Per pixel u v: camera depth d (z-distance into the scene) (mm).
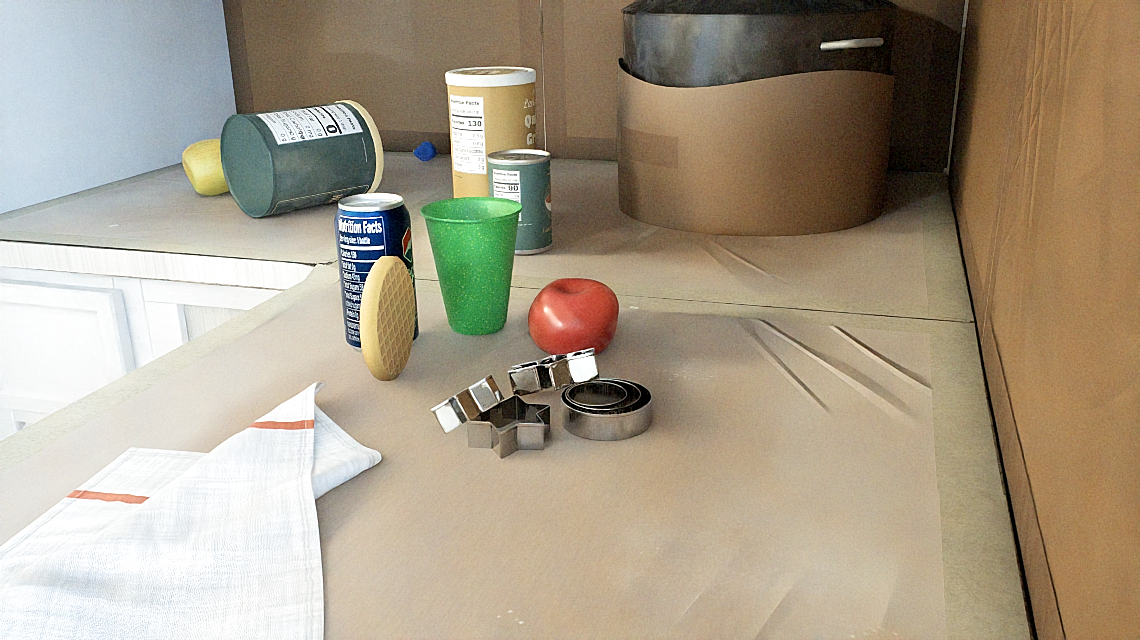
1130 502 327
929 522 558
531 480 611
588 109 1571
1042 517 481
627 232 1166
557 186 1412
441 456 643
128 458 646
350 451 645
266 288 1093
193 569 514
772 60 1077
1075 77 431
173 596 496
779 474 613
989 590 496
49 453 659
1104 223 373
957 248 1073
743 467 622
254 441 647
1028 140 644
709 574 515
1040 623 460
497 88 1098
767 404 709
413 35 1619
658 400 719
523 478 614
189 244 1147
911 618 478
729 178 1122
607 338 784
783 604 490
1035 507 502
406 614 488
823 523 559
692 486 601
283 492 581
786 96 1084
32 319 1223
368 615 488
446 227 807
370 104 1681
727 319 878
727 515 569
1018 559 526
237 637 468
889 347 808
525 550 539
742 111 1093
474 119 1111
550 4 1535
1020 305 615
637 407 676
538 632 473
